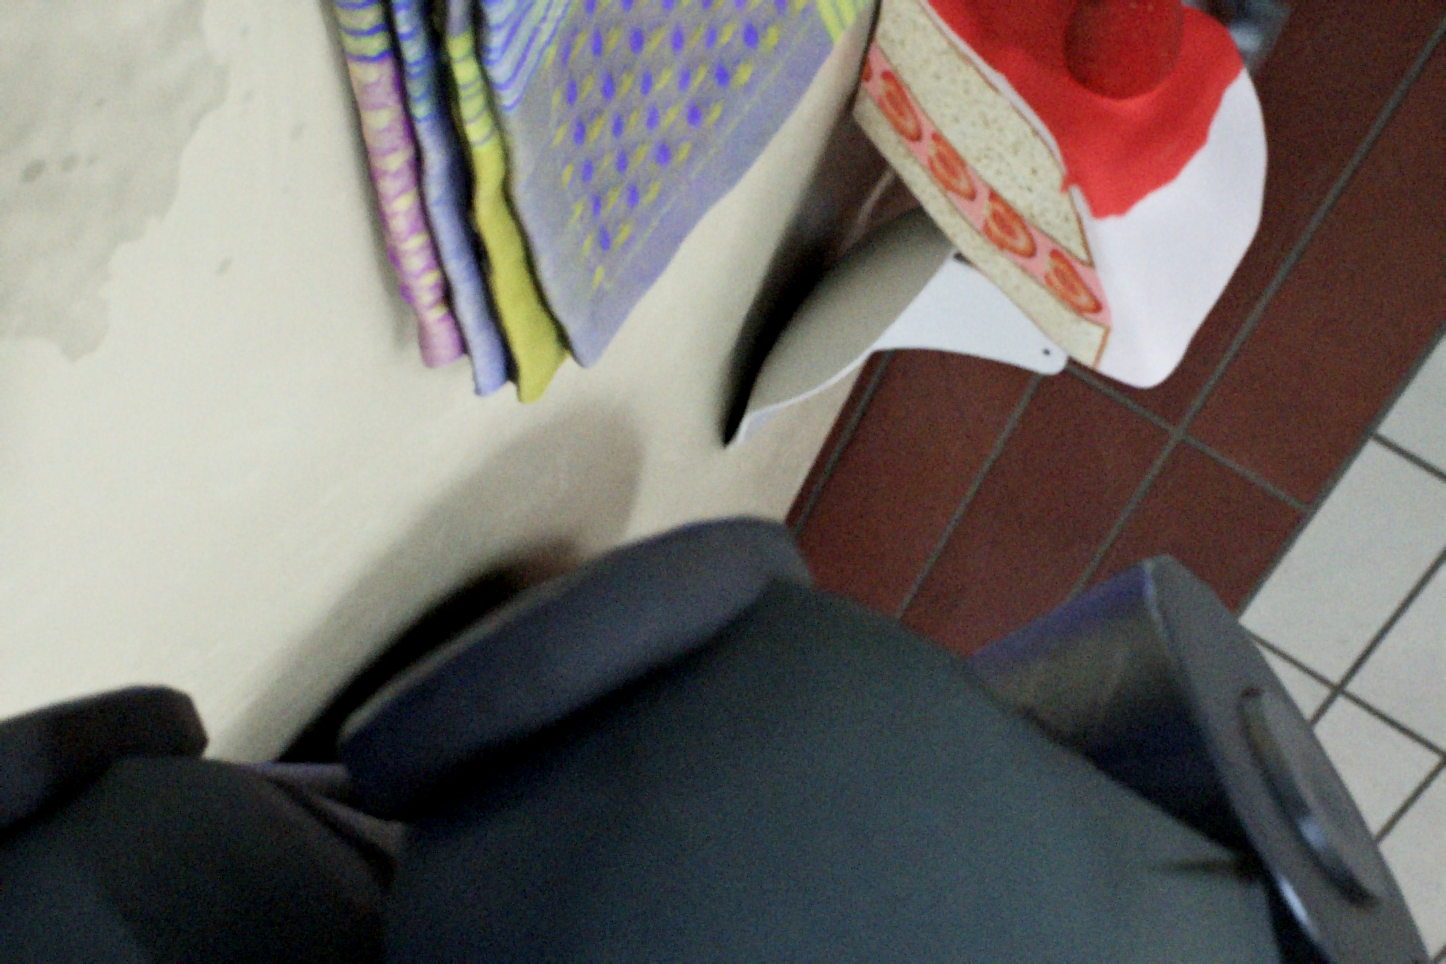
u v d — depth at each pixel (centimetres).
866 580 78.2
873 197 53.6
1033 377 71.3
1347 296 64.9
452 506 35.1
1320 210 64.2
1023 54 38.1
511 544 40.3
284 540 28.7
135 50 18.1
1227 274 42.8
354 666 35.4
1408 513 66.9
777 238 46.1
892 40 41.4
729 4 28.5
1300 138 63.6
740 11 28.9
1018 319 59.7
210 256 21.7
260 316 23.7
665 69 27.2
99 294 20.1
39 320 19.3
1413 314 64.2
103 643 25.1
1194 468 69.9
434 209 24.3
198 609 27.2
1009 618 75.9
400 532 33.3
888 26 41.3
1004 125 38.9
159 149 19.5
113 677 26.0
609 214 27.7
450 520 35.5
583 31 24.0
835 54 41.1
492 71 21.4
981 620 76.5
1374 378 65.6
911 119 42.3
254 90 20.5
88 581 23.6
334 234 24.2
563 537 44.0
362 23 20.6
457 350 27.5
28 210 18.1
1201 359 68.1
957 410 73.3
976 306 59.4
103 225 19.4
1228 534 70.3
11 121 17.1
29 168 17.7
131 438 22.5
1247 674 5.4
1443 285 63.4
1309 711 71.6
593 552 47.7
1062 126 37.3
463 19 20.5
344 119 22.7
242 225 22.0
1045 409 71.6
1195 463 69.8
